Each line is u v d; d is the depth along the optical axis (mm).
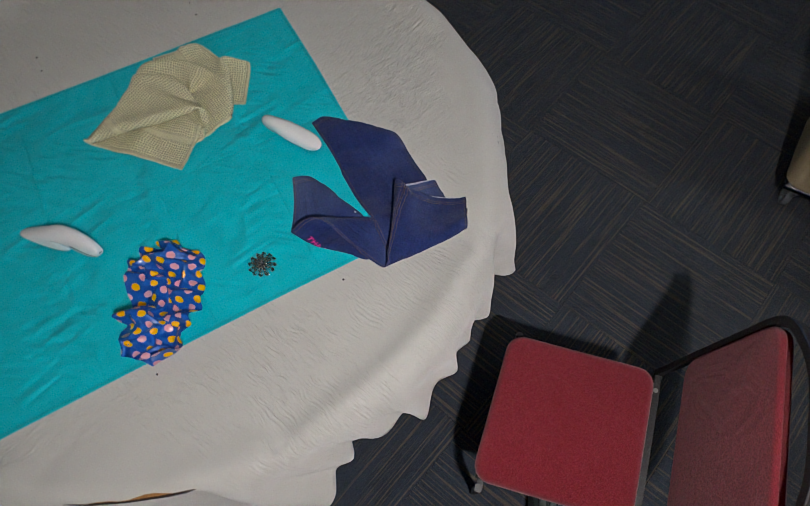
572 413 1141
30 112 1102
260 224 1006
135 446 842
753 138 2058
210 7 1234
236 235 996
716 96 2140
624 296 1783
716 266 1834
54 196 1023
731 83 2169
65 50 1173
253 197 1030
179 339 879
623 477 1097
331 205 1000
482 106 1107
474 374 1667
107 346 906
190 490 821
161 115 1062
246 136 1087
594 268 1822
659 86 2156
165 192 1031
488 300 1082
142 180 1037
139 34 1196
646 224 1896
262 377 890
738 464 805
